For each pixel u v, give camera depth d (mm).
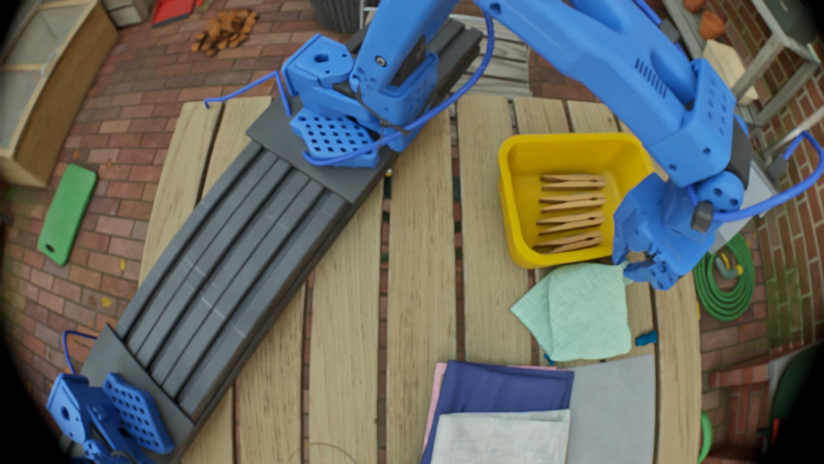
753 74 847
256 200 336
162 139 1236
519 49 759
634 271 261
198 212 330
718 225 148
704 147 127
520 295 345
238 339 284
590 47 128
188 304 297
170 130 1253
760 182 178
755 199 179
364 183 338
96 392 216
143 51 1451
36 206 1106
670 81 150
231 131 415
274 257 322
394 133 282
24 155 976
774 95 984
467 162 401
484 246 364
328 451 281
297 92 339
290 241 328
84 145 1234
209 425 282
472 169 398
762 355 899
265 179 345
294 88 329
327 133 338
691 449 264
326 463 276
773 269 978
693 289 342
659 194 215
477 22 791
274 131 360
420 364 318
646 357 313
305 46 313
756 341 923
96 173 1181
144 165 1196
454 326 333
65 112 1221
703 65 137
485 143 411
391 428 293
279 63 1375
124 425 219
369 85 243
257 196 338
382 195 386
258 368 311
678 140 134
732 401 820
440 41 419
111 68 1420
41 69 1043
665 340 321
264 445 279
